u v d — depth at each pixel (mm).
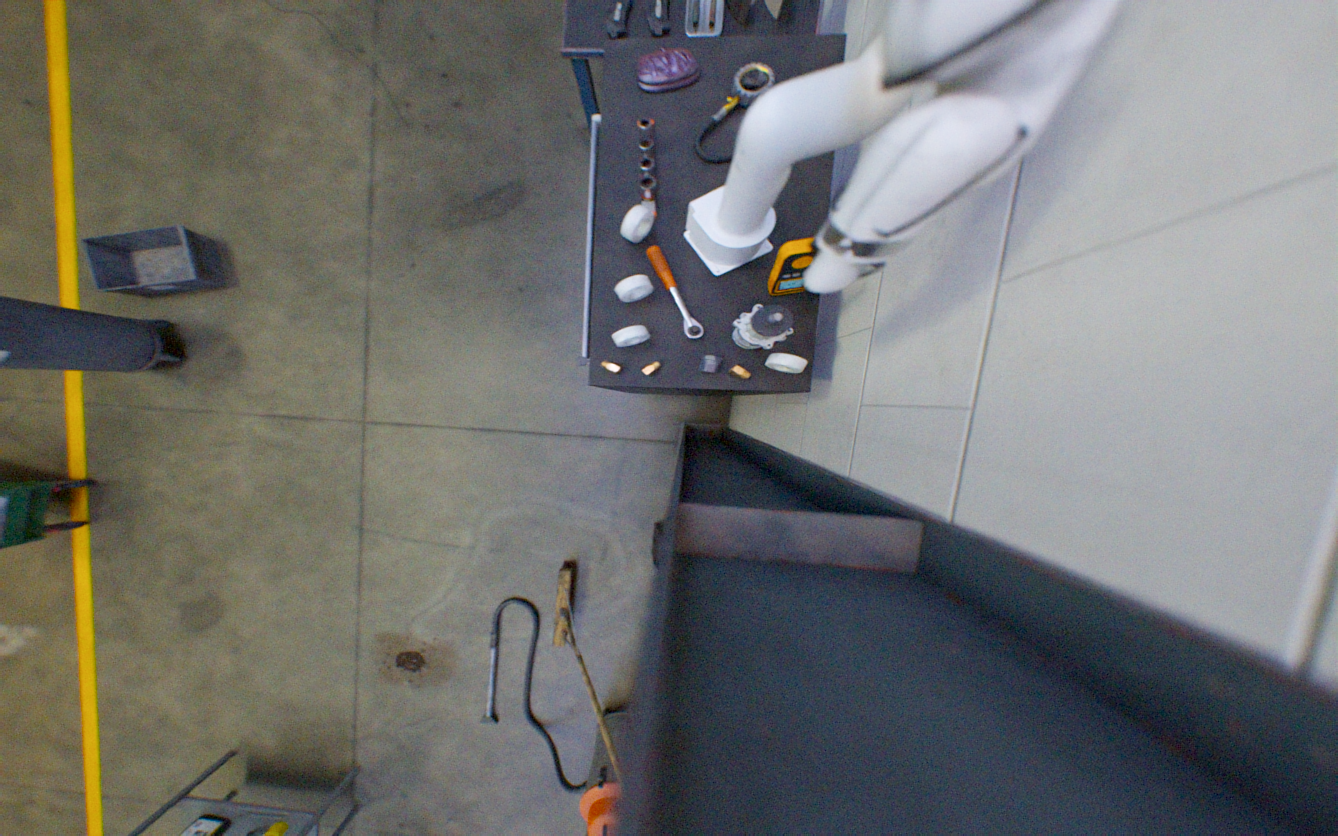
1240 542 189
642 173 542
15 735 1972
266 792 1907
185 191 1637
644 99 564
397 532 1727
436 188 1568
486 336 1614
